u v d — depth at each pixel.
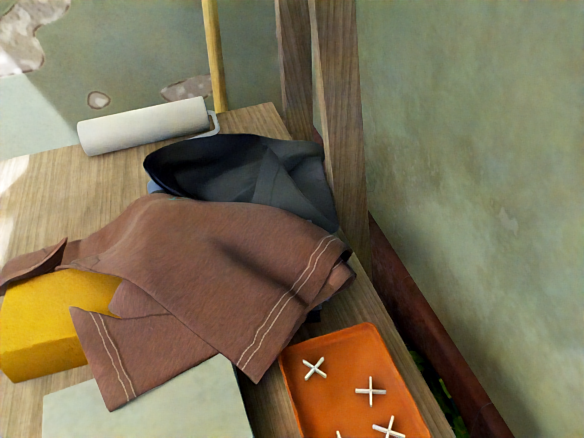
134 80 0.888
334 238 0.452
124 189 0.624
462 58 0.417
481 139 0.420
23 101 0.856
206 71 0.913
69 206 0.607
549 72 0.323
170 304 0.392
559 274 0.365
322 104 0.530
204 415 0.357
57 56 0.825
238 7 0.859
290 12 0.628
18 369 0.407
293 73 0.698
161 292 0.395
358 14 0.619
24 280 0.450
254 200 0.550
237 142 0.613
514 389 0.475
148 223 0.470
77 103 0.885
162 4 0.821
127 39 0.841
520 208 0.391
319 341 0.417
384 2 0.537
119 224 0.525
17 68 0.821
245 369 0.386
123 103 0.908
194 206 0.478
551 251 0.367
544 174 0.353
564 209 0.342
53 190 0.636
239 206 0.481
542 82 0.331
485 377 0.529
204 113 0.685
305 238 0.448
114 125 0.665
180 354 0.394
